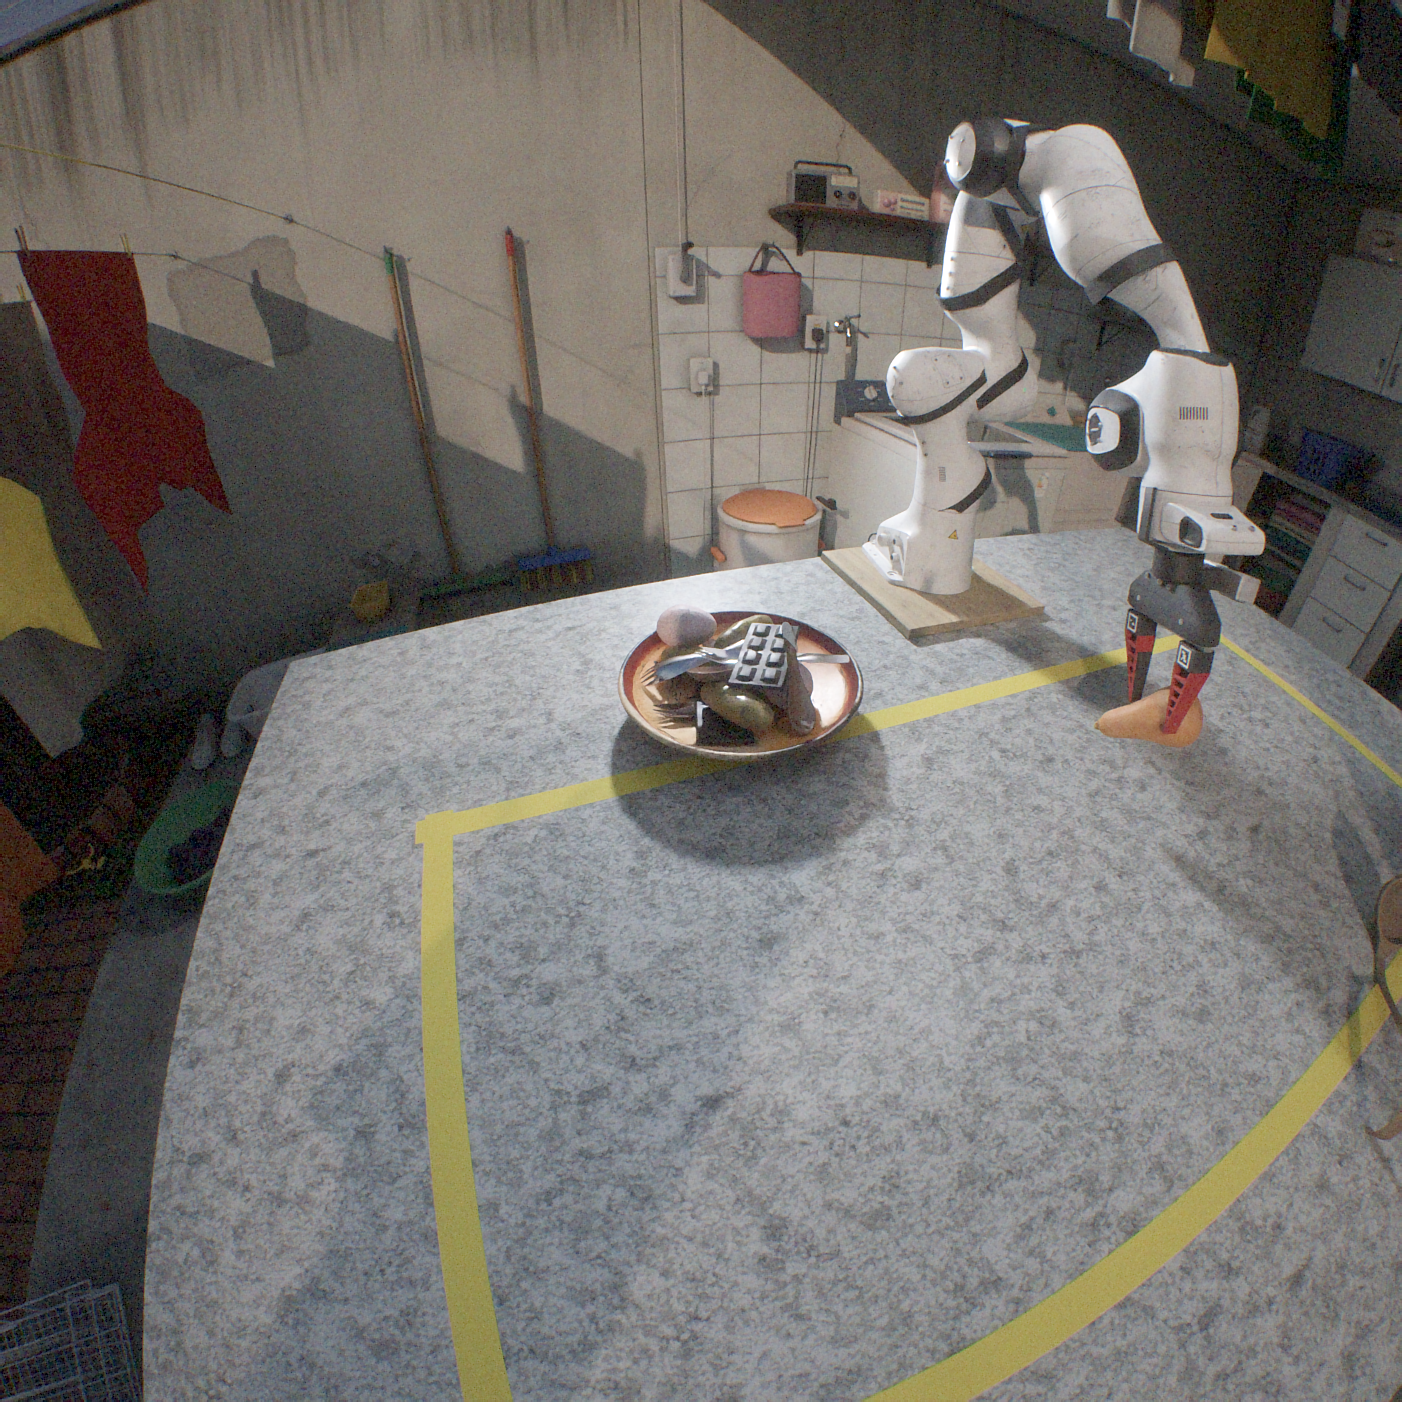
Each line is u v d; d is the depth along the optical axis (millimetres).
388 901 522
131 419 996
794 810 612
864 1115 379
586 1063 413
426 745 695
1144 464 443
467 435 1814
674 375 1893
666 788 638
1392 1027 343
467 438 1820
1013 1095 378
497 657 840
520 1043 423
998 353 700
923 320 1974
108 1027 1082
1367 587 1924
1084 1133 347
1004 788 626
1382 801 565
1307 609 2278
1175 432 390
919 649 840
